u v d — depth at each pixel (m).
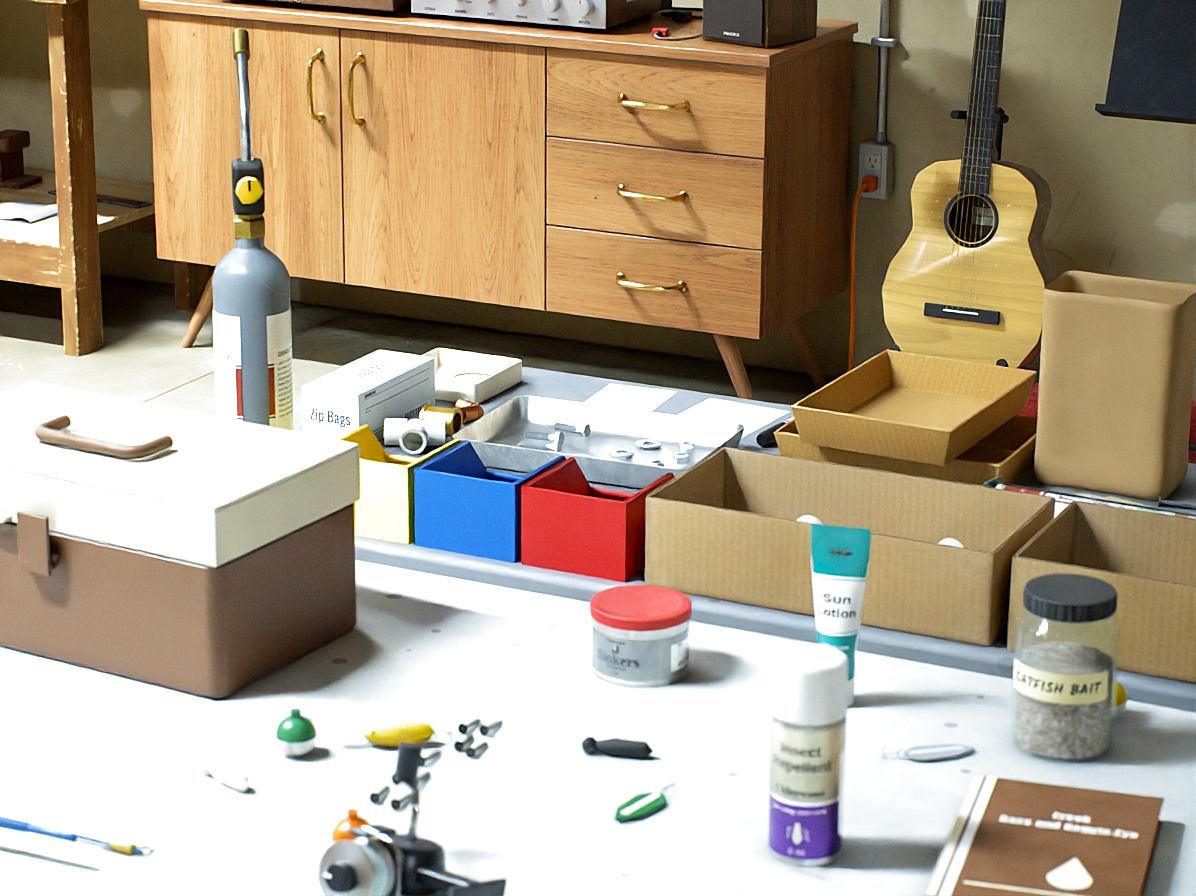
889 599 2.489
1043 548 2.495
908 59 5.639
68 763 2.216
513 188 5.577
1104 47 5.457
